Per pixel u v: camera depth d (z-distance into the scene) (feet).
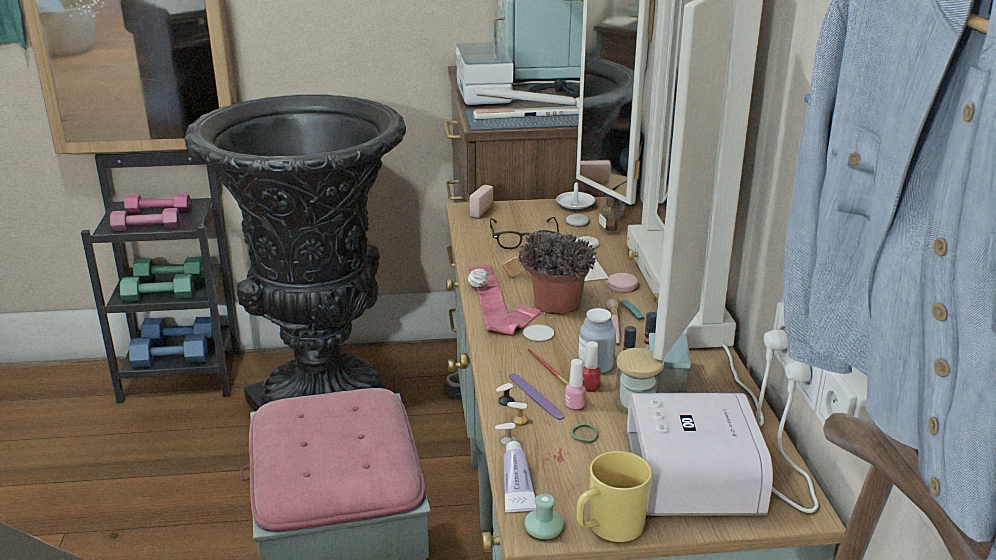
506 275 6.560
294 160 7.394
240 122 8.539
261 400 9.306
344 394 6.988
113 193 9.583
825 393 4.298
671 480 4.331
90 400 9.620
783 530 4.352
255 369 10.128
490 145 7.655
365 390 7.044
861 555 3.687
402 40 9.214
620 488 4.133
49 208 9.581
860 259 3.072
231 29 8.995
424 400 9.633
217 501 8.290
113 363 9.367
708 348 5.731
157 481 8.522
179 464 8.733
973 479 2.405
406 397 9.679
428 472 8.640
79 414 9.410
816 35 4.584
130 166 9.344
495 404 5.217
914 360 2.659
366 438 6.532
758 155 5.386
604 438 4.952
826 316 3.191
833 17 2.974
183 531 7.961
